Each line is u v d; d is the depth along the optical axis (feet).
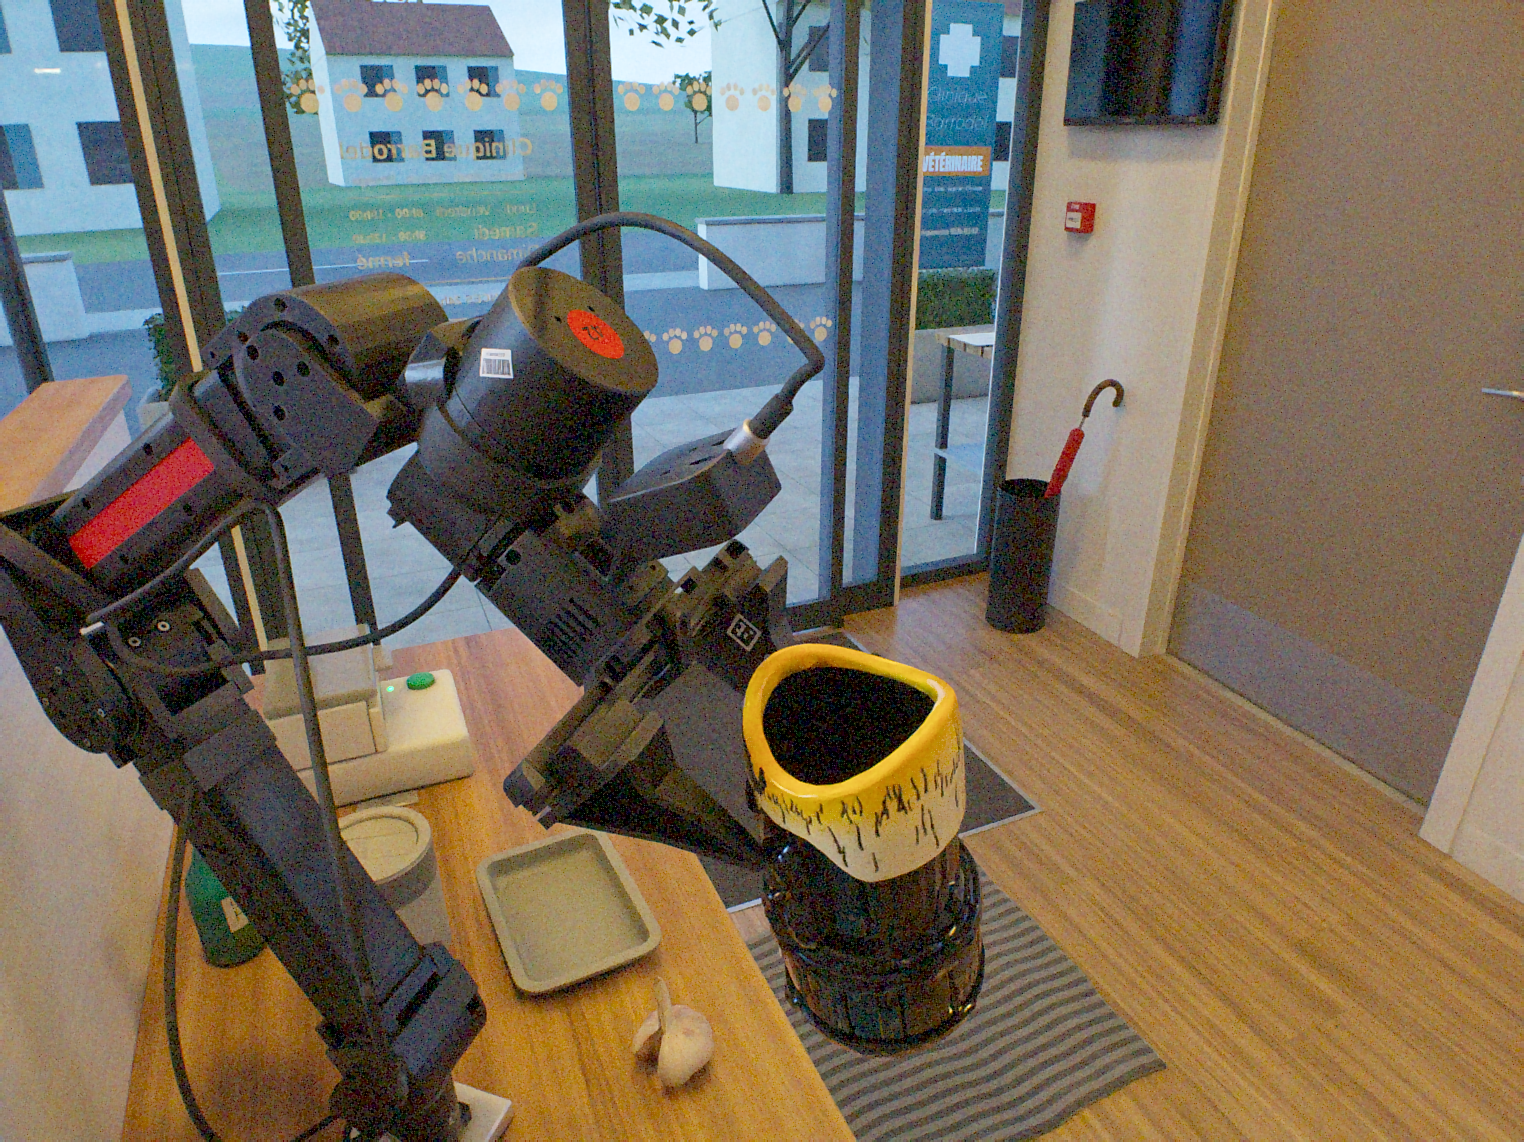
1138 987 6.005
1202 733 8.623
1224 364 8.706
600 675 1.182
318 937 1.662
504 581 1.173
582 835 2.864
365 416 1.106
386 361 1.164
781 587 1.358
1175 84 7.941
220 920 2.393
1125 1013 5.822
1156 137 8.511
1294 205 7.765
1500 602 6.442
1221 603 9.207
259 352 1.122
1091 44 8.713
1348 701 8.085
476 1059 2.220
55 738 2.123
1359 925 6.442
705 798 1.147
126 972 2.284
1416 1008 5.785
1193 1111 5.196
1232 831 7.378
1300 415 8.069
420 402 1.121
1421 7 6.533
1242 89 7.721
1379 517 7.558
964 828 7.436
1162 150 8.477
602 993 2.402
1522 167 6.144
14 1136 1.547
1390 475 7.412
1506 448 6.570
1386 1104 5.187
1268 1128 5.085
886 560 10.758
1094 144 9.217
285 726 2.892
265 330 1.151
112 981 2.176
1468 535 6.921
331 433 1.134
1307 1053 5.517
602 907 2.666
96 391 3.063
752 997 2.392
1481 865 6.826
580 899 2.694
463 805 3.094
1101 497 10.005
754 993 2.403
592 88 7.524
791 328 0.958
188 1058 2.202
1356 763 8.108
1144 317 9.034
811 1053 5.569
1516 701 6.451
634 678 1.162
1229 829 7.400
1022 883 6.889
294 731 2.909
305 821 1.716
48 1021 1.784
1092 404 9.340
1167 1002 5.892
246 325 1.146
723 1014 2.344
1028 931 6.421
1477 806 6.819
